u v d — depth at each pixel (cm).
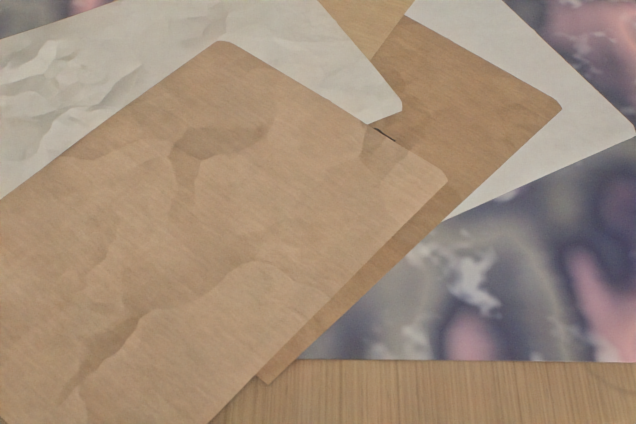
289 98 44.1
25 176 41.5
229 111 43.6
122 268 38.2
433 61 46.3
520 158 42.2
